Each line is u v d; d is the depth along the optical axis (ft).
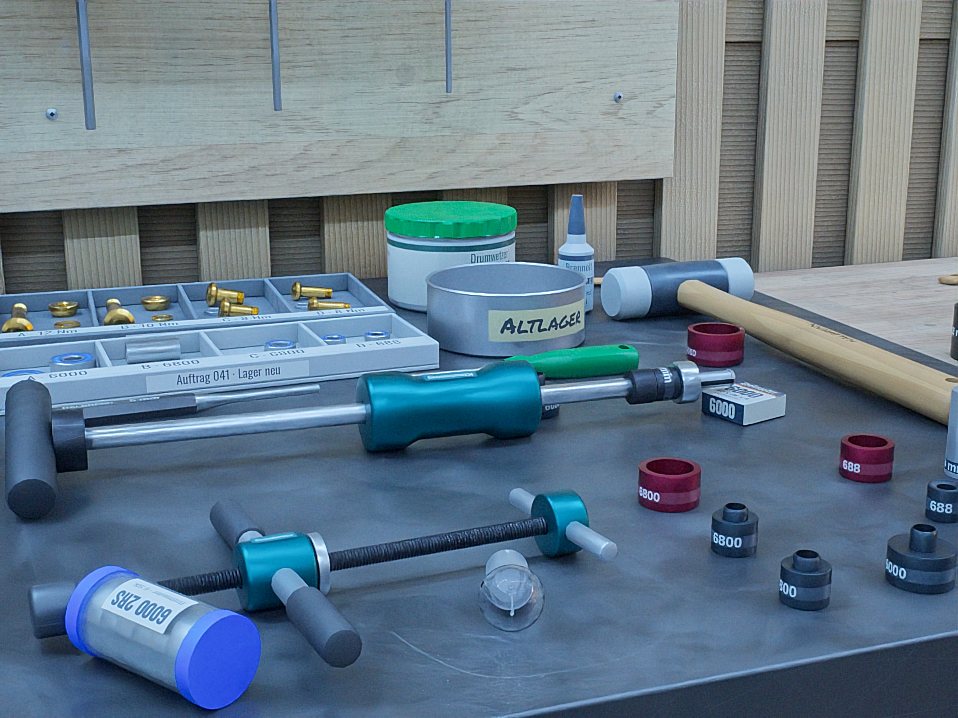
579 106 3.412
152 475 2.034
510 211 3.113
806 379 2.529
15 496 1.832
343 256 3.430
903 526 1.830
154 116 3.070
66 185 3.042
